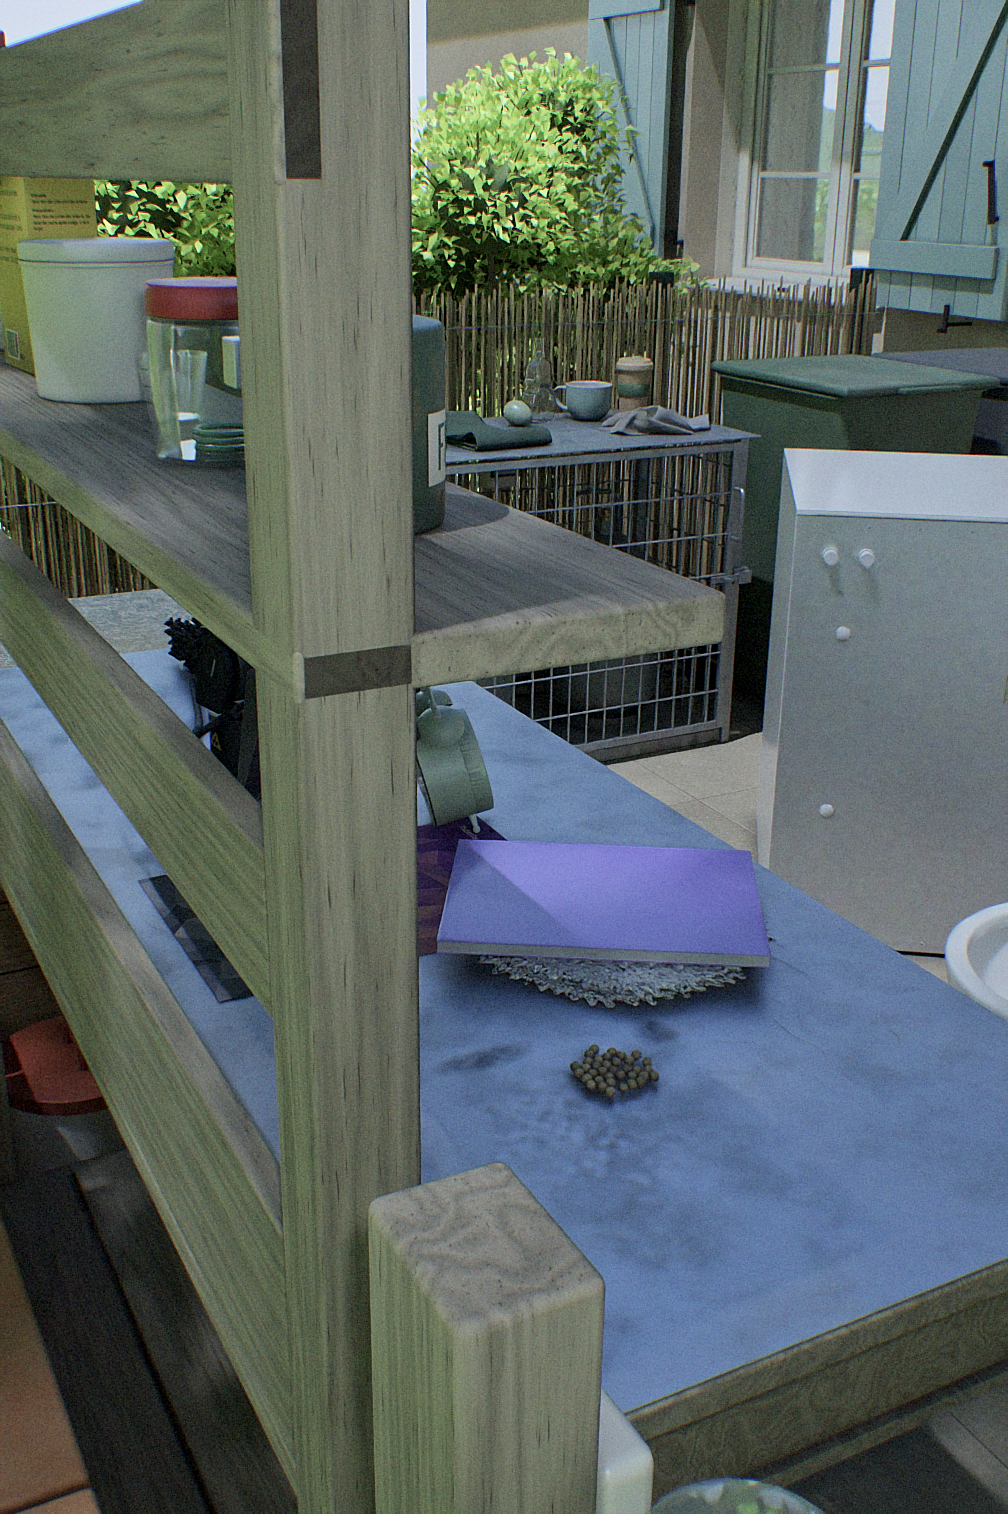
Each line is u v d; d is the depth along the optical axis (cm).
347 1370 60.1
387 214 45.7
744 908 110.0
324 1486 62.2
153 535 64.0
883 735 270.6
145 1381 156.3
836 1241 80.3
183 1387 155.6
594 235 426.1
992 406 389.5
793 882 283.0
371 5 43.5
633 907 109.9
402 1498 43.3
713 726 386.2
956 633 262.4
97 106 60.0
